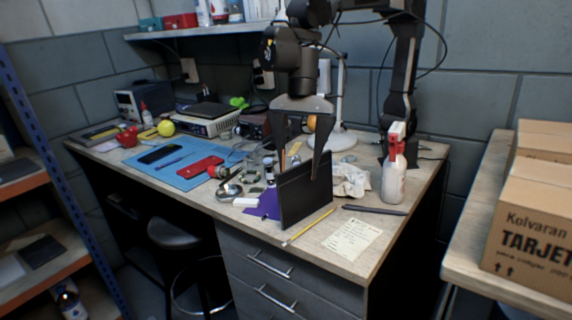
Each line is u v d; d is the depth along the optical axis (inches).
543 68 28.72
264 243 27.56
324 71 41.76
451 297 25.36
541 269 14.56
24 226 51.73
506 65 30.39
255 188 32.11
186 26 49.10
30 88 48.49
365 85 40.51
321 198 27.51
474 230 19.51
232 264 33.37
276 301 28.21
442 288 33.16
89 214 59.91
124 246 66.29
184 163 39.45
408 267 31.86
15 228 50.70
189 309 55.91
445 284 30.91
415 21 25.69
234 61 53.33
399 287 30.27
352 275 21.21
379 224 25.18
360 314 23.43
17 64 46.57
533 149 18.74
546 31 27.50
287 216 25.36
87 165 56.96
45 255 44.97
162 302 57.90
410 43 27.72
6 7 44.14
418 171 32.01
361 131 43.26
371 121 42.16
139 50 60.95
